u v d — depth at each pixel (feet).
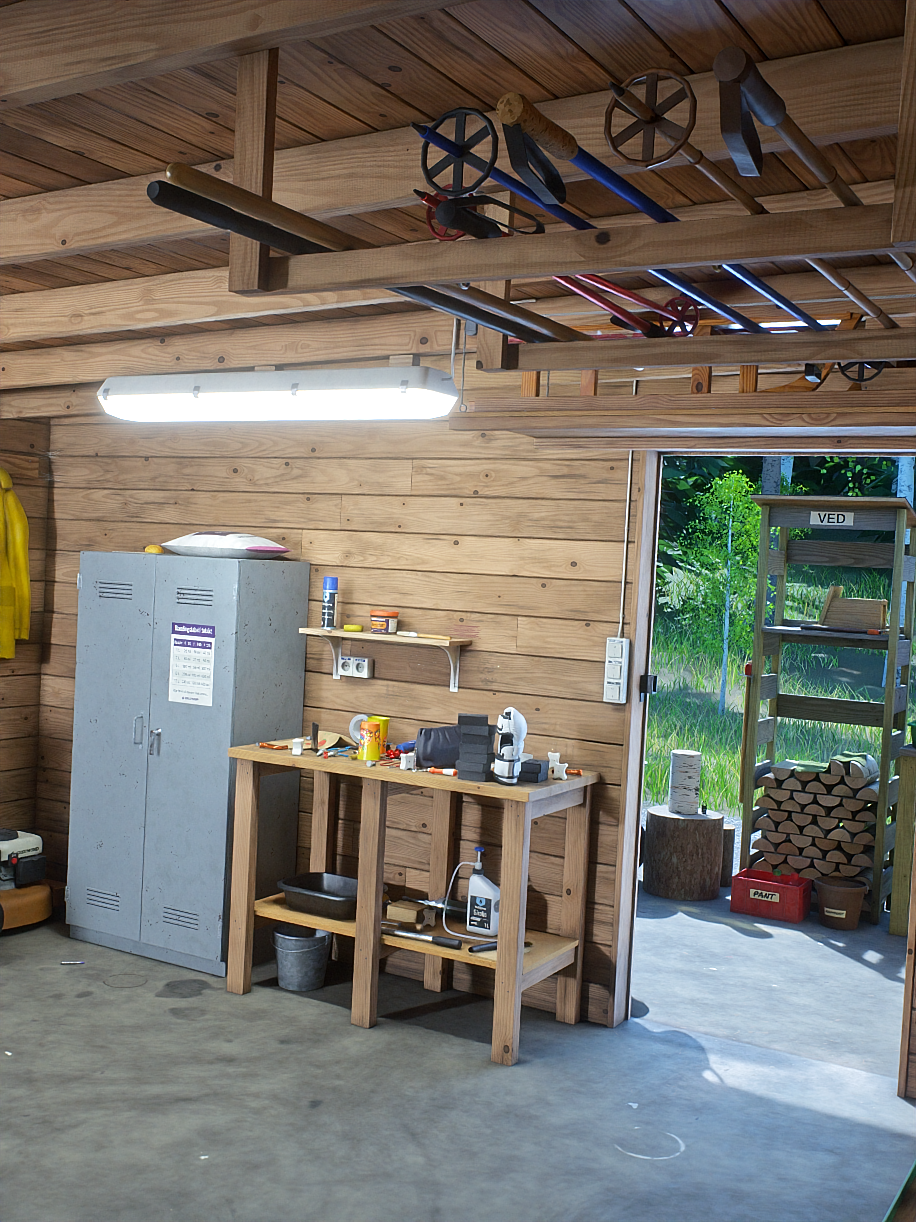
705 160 4.008
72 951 16.746
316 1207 10.506
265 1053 13.676
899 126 4.204
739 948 18.439
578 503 15.125
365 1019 14.562
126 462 18.605
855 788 20.334
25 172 8.498
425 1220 10.389
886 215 4.294
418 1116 12.323
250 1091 12.694
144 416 14.112
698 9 5.902
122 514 18.655
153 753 16.312
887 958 18.325
